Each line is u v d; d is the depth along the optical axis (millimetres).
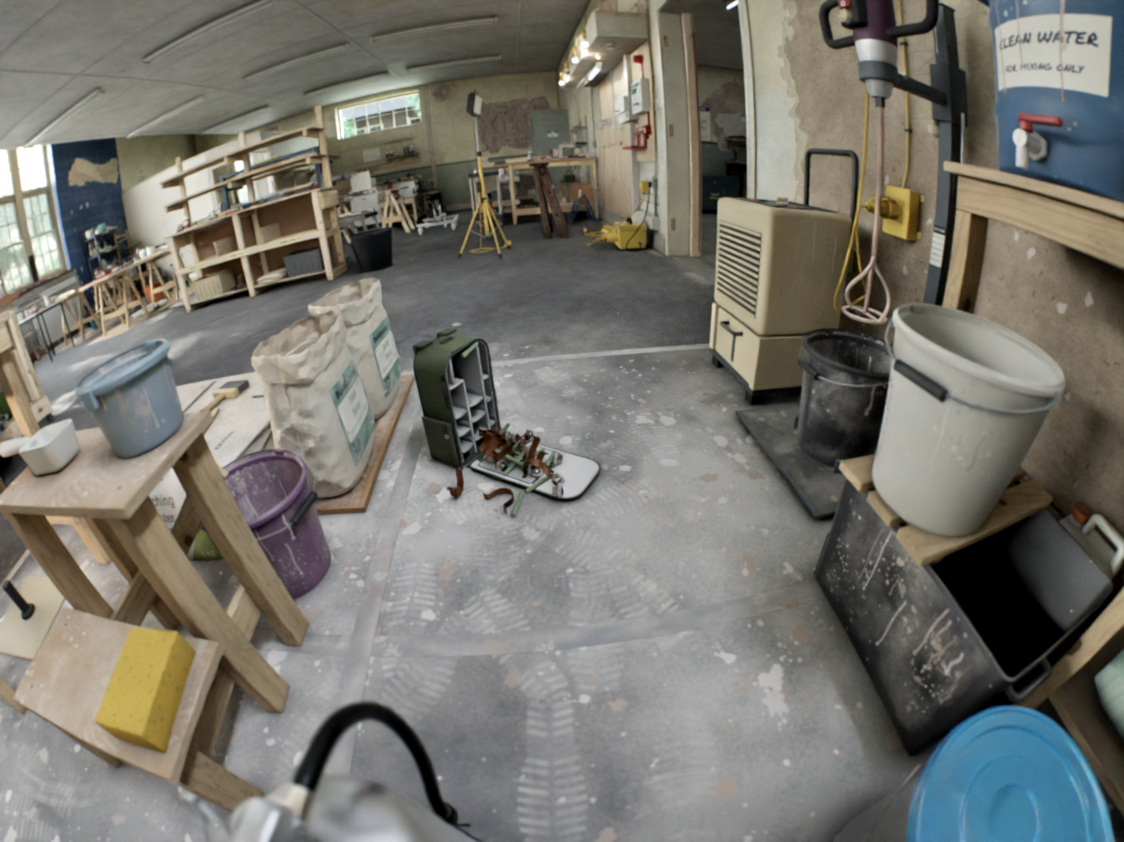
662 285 2776
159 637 430
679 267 3213
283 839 149
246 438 1220
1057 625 400
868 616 614
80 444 509
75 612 478
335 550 995
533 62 7762
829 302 1240
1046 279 590
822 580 776
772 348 1310
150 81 3269
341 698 663
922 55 729
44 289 4396
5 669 483
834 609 727
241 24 3020
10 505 360
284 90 6241
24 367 1627
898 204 1031
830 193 1434
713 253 3681
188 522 664
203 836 373
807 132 1458
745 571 860
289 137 3491
